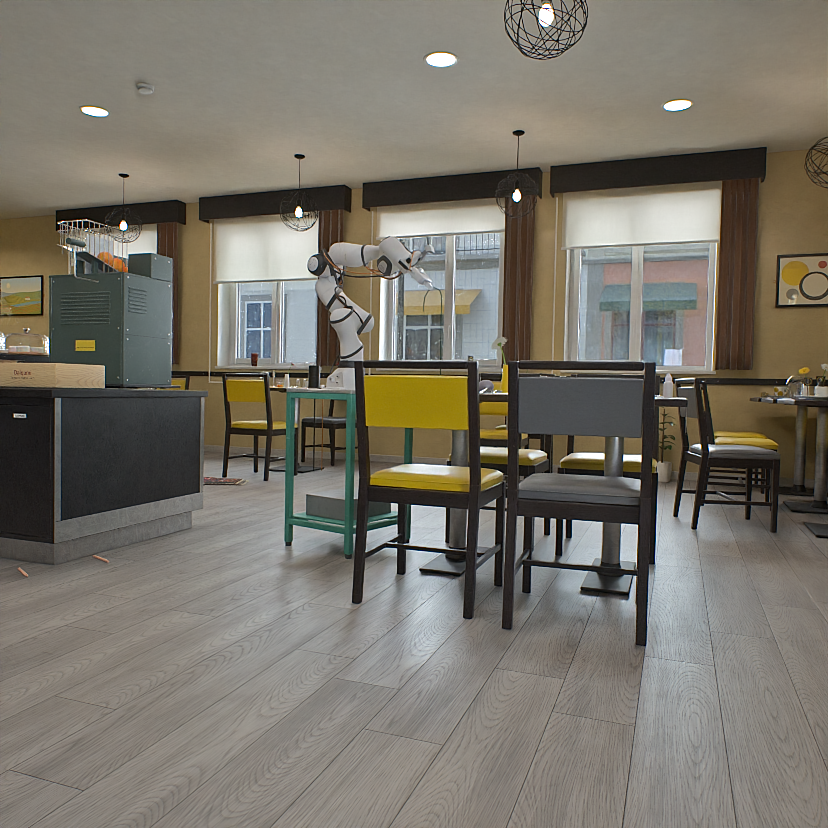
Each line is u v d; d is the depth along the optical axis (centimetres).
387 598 259.6
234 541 349.0
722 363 617.4
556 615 243.9
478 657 204.1
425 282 320.0
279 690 179.1
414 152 628.0
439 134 582.5
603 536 293.8
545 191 676.5
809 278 600.0
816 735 161.2
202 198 792.7
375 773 141.5
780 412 611.4
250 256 789.2
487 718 166.2
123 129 586.2
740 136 572.8
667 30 408.4
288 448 339.3
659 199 638.4
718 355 619.4
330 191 737.2
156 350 353.4
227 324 827.0
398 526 291.5
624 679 190.5
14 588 262.3
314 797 132.7
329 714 166.6
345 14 398.2
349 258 339.8
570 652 209.5
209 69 471.3
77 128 586.1
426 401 241.0
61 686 178.8
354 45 434.1
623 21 399.5
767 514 461.4
